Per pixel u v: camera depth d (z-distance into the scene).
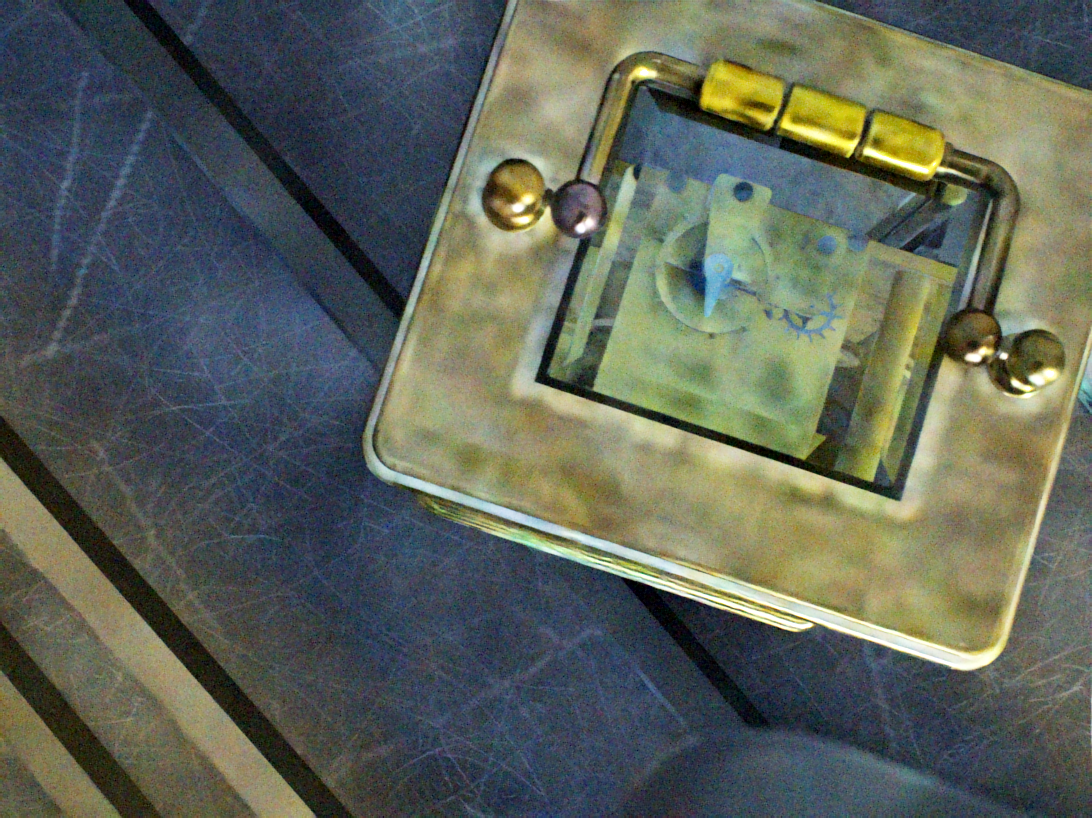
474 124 0.211
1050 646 0.337
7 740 0.335
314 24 0.331
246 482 0.339
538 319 0.207
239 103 0.333
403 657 0.341
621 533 0.205
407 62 0.331
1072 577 0.336
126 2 0.323
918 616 0.205
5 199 0.336
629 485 0.205
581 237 0.201
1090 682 0.338
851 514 0.206
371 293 0.326
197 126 0.324
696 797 0.053
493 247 0.208
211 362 0.337
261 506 0.339
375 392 0.208
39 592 0.342
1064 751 0.339
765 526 0.205
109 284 0.337
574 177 0.209
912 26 0.328
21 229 0.336
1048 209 0.210
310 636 0.341
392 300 0.330
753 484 0.206
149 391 0.338
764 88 0.203
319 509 0.339
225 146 0.324
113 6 0.322
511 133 0.209
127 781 0.343
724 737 0.055
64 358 0.338
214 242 0.335
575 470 0.205
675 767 0.055
